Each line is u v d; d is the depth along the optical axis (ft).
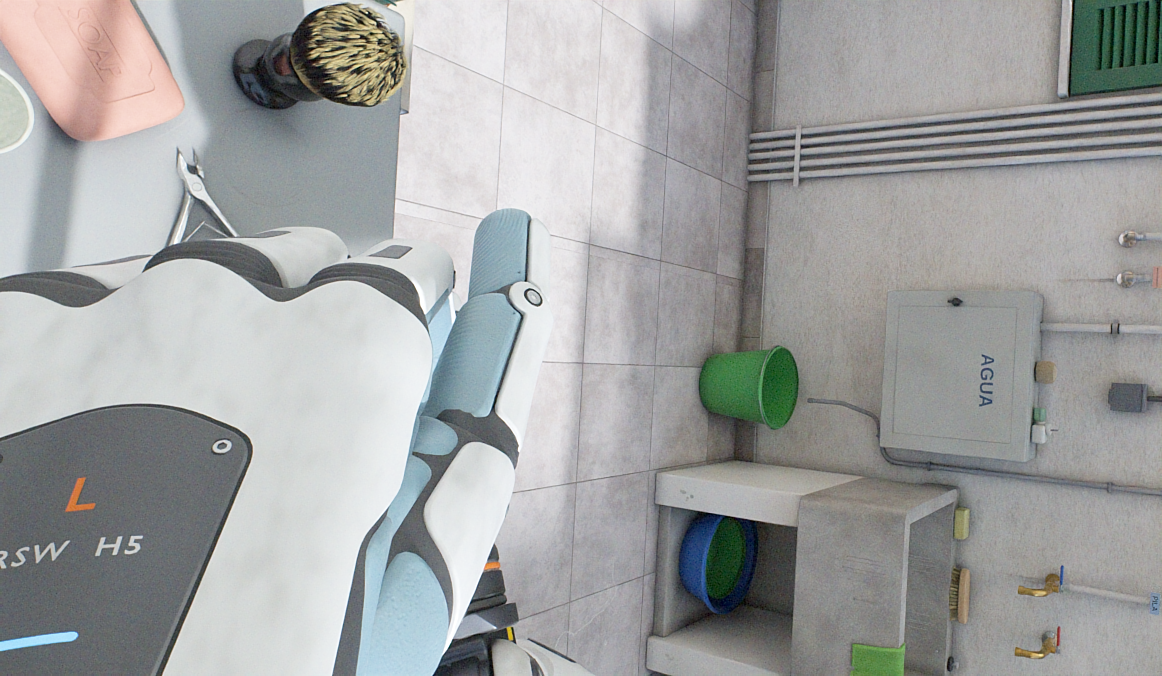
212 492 0.297
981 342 7.545
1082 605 7.622
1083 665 7.603
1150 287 7.414
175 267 0.354
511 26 6.161
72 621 0.256
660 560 8.189
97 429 0.301
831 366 8.991
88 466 0.290
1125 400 7.317
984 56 8.241
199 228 1.573
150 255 0.456
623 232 7.494
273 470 0.308
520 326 0.488
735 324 9.436
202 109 1.567
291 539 0.292
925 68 8.551
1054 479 7.722
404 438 0.354
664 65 7.947
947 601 8.010
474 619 1.218
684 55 8.248
